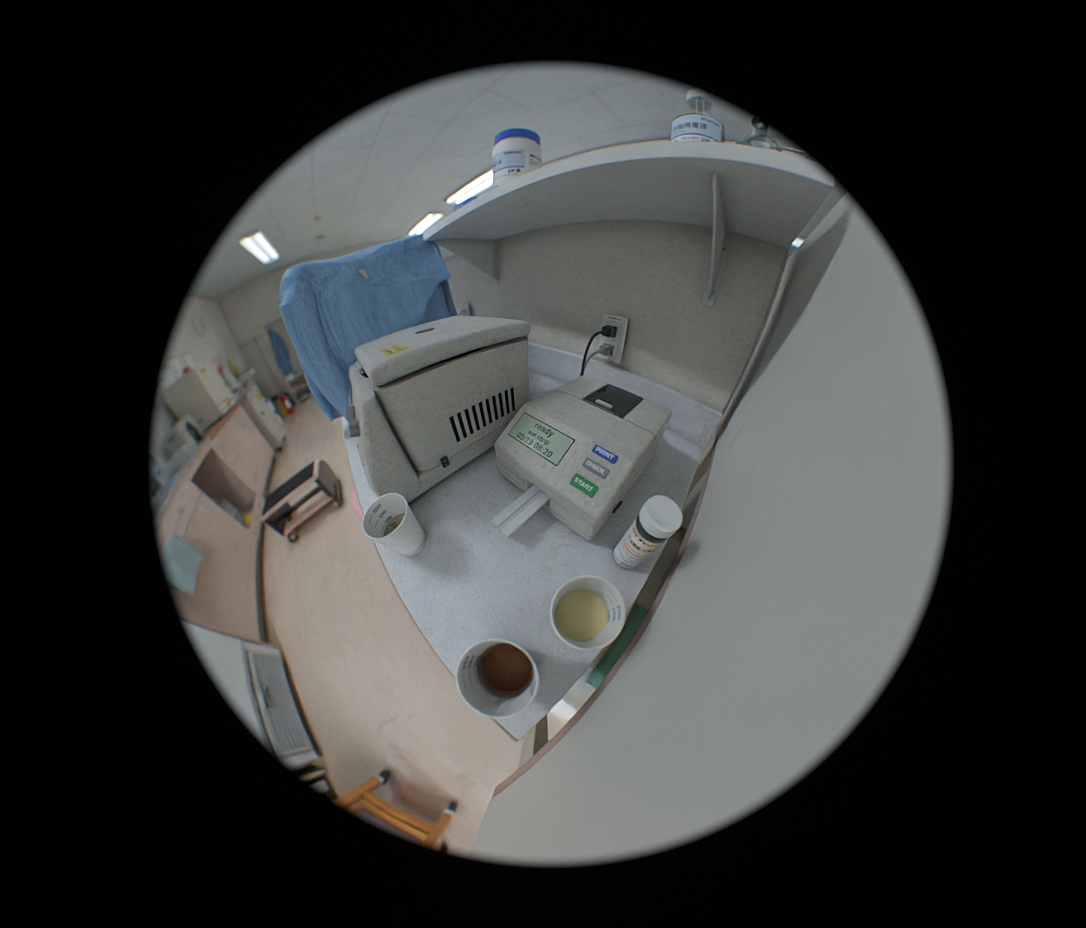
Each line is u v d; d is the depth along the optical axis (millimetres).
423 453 294
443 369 252
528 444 304
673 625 145
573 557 280
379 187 738
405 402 233
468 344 261
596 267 394
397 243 314
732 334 298
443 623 206
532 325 632
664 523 182
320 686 369
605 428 292
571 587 206
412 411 247
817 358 93
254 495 852
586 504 251
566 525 315
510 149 147
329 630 583
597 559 278
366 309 320
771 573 76
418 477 309
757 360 314
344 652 537
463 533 298
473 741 405
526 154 160
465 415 322
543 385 640
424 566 255
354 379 249
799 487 86
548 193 192
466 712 493
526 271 513
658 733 55
